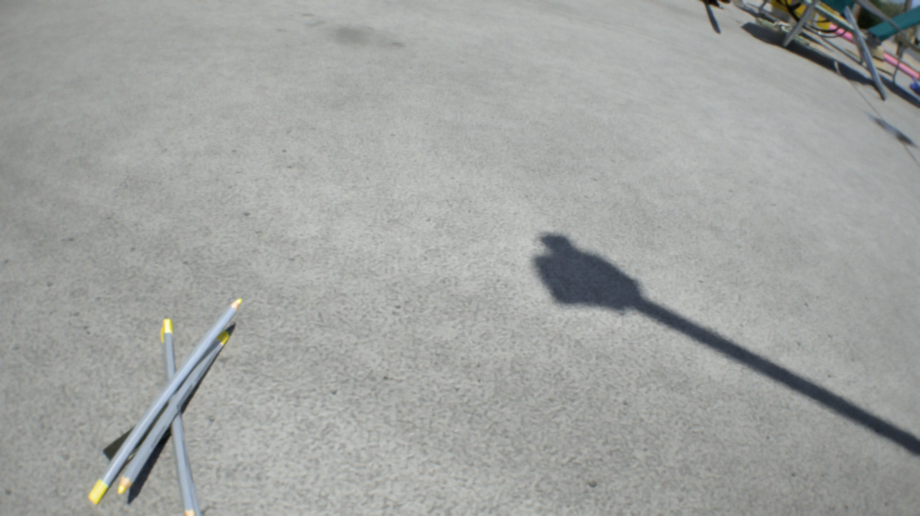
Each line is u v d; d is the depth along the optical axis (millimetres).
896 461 418
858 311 617
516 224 629
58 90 724
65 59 828
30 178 534
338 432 377
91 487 292
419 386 424
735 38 2023
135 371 377
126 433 326
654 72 1273
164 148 632
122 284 443
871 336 578
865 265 720
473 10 1433
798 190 883
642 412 439
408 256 549
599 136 879
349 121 765
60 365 359
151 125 672
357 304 483
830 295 633
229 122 709
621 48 1399
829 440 437
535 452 393
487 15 1412
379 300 492
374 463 363
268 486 333
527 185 705
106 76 781
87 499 284
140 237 496
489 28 1303
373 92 862
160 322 421
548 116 906
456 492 357
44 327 382
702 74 1373
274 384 399
